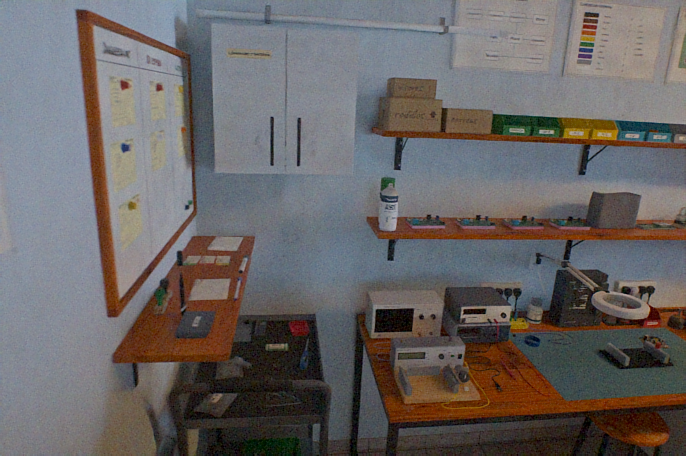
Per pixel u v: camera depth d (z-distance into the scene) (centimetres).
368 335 187.2
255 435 217.7
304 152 161.0
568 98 189.7
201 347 100.4
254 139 157.6
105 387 92.1
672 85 193.7
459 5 173.8
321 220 191.6
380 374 160.6
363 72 176.8
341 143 161.7
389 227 172.0
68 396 76.0
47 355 69.3
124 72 98.4
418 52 177.2
